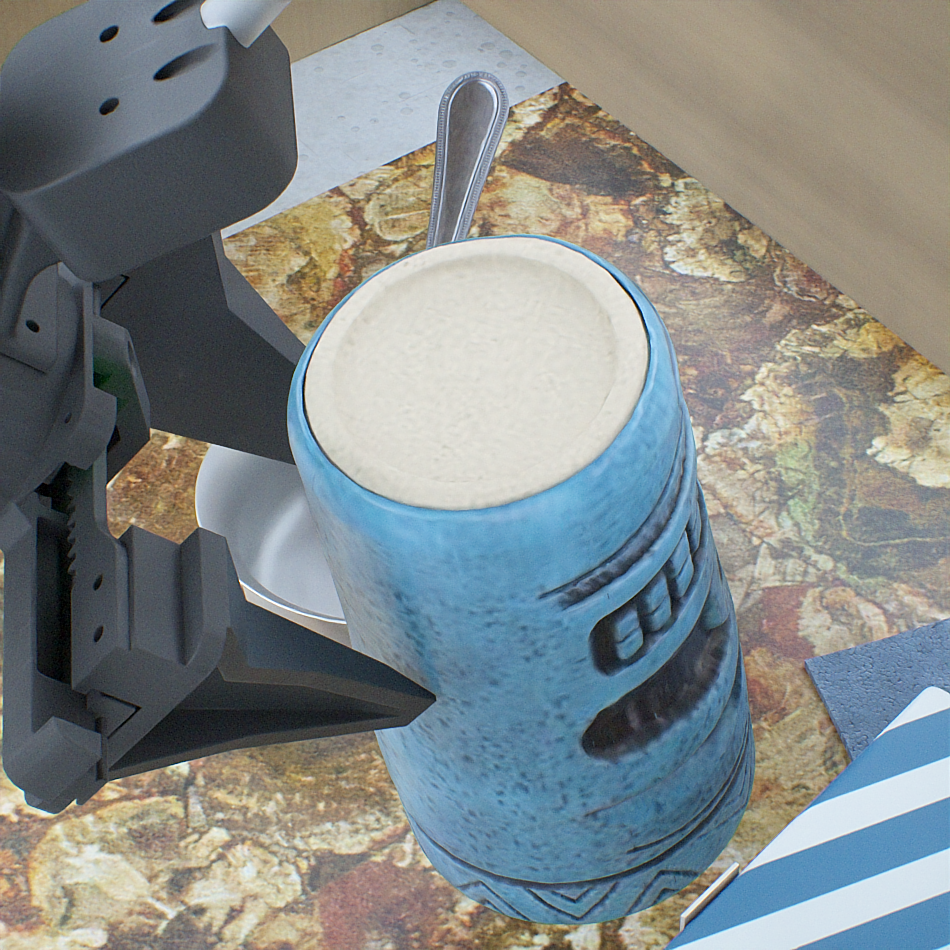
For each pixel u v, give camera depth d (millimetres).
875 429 812
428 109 934
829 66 335
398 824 711
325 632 728
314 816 713
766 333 843
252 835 709
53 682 496
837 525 784
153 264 572
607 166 904
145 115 466
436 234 803
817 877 440
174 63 473
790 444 808
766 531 783
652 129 376
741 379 829
